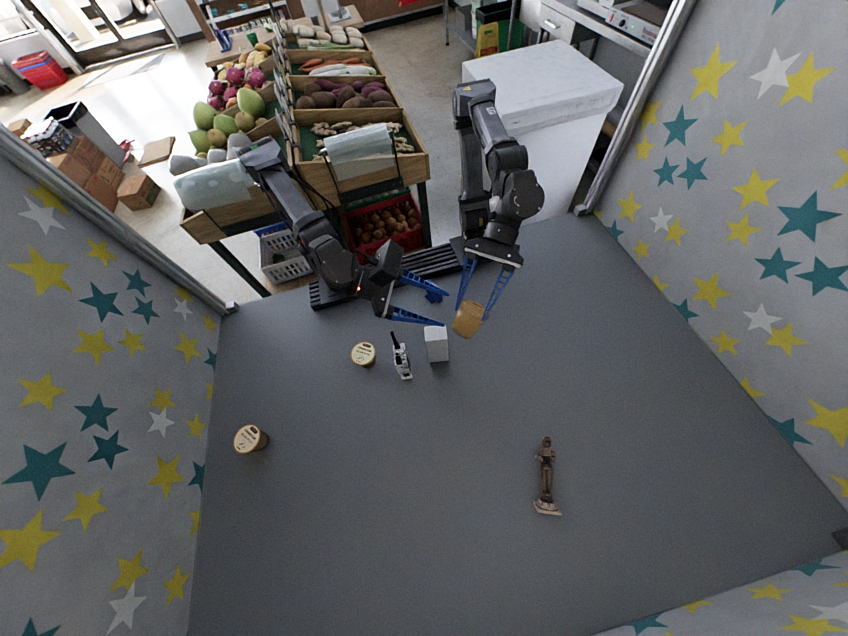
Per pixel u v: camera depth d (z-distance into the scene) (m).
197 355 0.830
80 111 2.973
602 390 0.731
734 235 0.625
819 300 0.523
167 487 0.634
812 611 0.421
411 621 0.561
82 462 0.497
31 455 0.437
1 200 0.486
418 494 0.665
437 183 2.543
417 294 0.940
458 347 0.833
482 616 0.553
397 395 0.784
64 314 0.533
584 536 0.595
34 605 0.397
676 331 0.783
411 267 0.959
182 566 0.616
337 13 2.379
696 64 0.604
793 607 0.440
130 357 0.634
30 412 0.450
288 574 0.619
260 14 4.093
